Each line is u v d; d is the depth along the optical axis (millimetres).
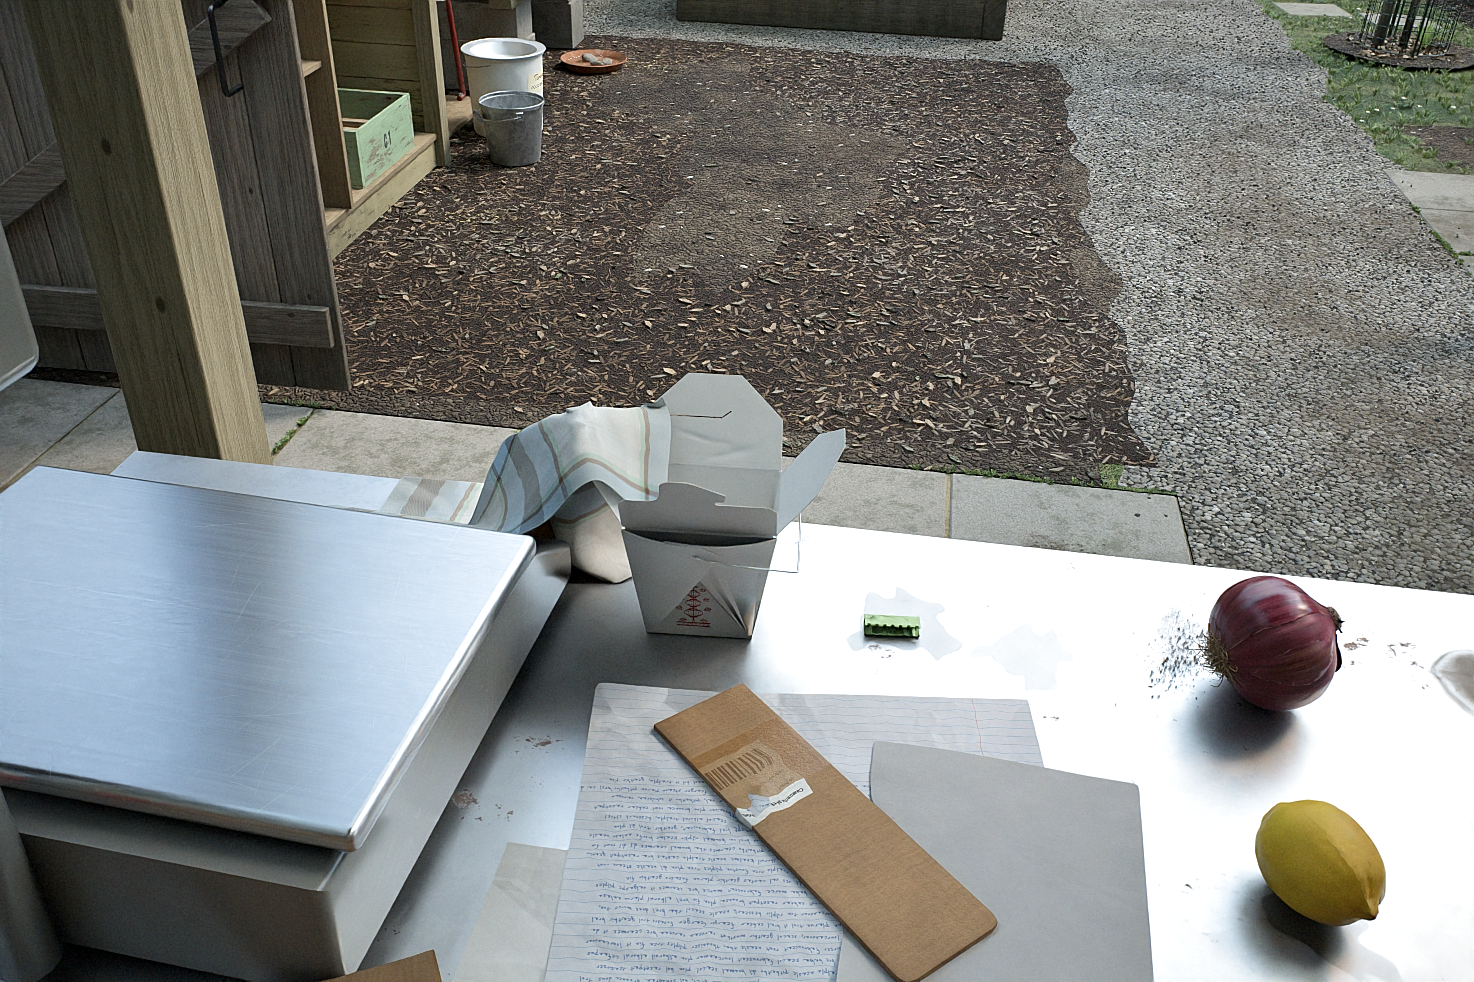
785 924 626
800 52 5625
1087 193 4174
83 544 703
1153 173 4360
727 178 4206
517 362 3053
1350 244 3844
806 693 771
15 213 2659
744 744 726
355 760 570
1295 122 4920
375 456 2672
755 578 772
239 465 973
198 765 565
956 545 907
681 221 3865
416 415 2824
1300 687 727
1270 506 2588
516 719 746
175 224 1113
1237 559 2435
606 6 6318
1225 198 4164
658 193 4069
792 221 3890
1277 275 3626
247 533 716
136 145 1069
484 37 4878
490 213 3882
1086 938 624
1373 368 3141
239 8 2373
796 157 4409
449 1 4589
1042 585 870
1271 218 4017
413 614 658
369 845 574
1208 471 2707
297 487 949
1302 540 2493
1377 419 2920
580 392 2934
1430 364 3168
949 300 3423
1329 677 731
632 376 3007
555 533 846
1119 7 6605
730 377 825
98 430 2732
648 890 642
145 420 1221
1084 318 3345
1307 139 4737
